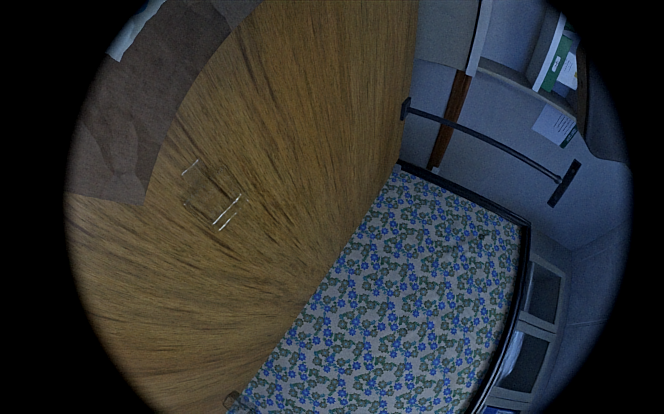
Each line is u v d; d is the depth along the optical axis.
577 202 0.751
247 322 0.257
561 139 0.630
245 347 0.278
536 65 0.423
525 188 1.049
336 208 0.397
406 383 0.357
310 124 0.209
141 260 0.086
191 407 0.147
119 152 0.055
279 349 0.431
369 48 0.227
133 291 0.079
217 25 0.069
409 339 0.429
